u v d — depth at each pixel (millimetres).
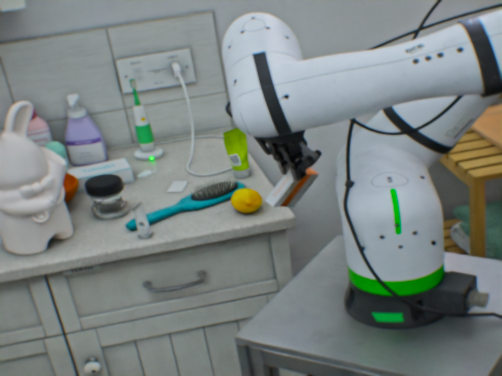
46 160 1692
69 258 1708
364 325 1486
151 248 1732
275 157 1630
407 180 1409
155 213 1796
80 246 1742
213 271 1830
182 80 1994
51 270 1709
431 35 1291
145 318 1845
